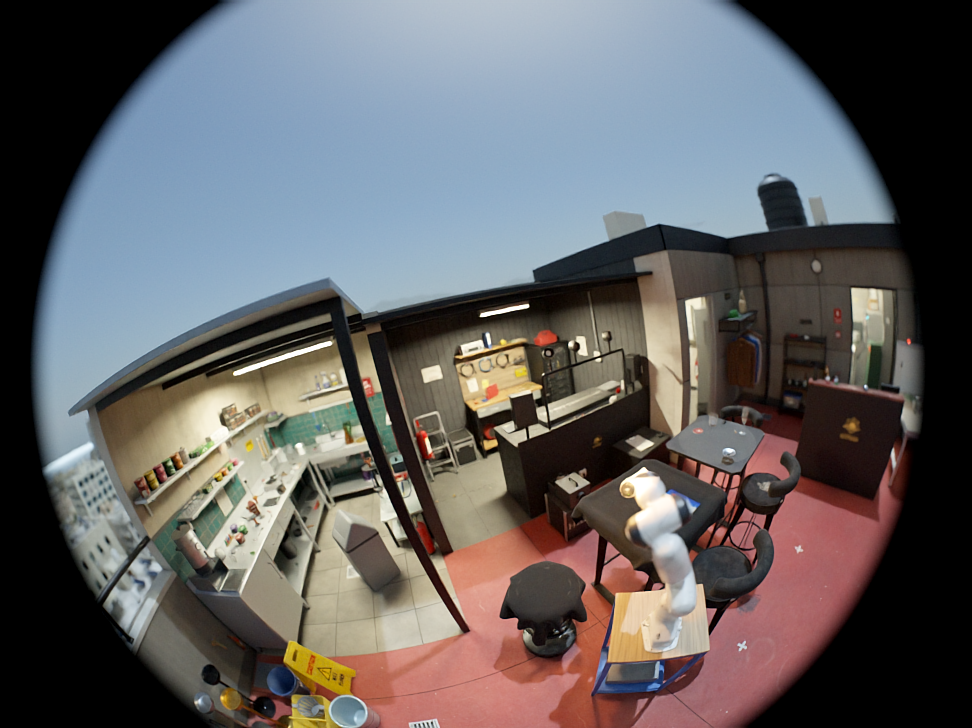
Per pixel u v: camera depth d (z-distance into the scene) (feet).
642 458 8.138
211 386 6.951
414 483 7.402
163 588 1.600
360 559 6.280
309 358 12.385
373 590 6.416
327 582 6.695
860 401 2.214
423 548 4.209
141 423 3.086
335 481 12.990
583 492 7.291
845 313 3.987
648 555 3.085
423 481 7.481
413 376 14.221
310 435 12.730
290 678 2.495
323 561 7.758
